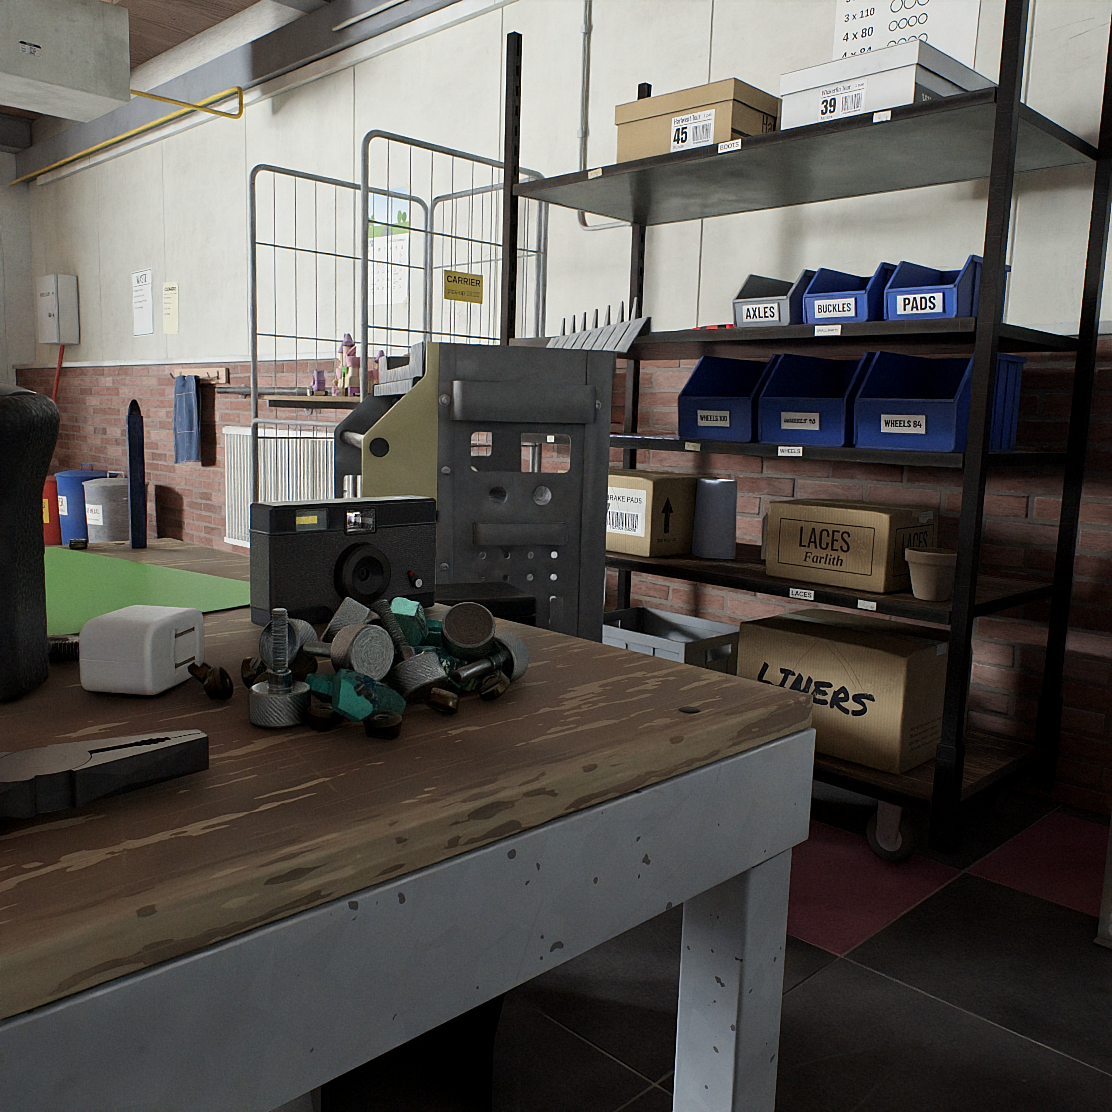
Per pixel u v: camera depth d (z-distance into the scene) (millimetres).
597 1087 1386
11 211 7493
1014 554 2514
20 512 393
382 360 2301
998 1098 1389
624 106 2428
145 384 6027
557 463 3624
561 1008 1568
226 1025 255
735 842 412
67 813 292
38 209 7448
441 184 4185
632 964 1700
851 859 2137
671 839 380
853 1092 1392
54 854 265
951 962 1738
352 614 438
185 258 5856
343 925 277
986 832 2302
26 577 400
